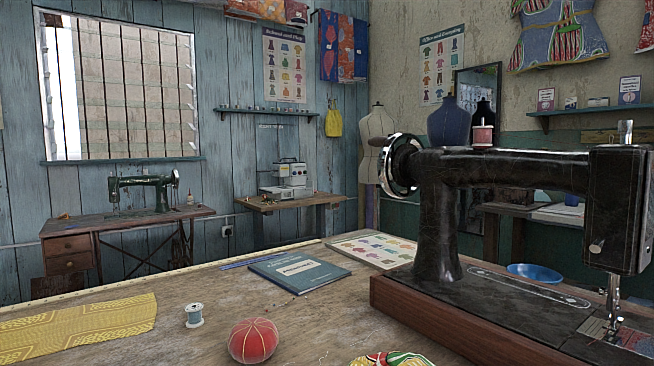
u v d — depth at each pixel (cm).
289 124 285.7
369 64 335.1
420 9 280.4
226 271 80.6
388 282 58.3
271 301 64.7
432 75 275.2
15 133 181.6
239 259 87.4
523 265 73.2
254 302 64.4
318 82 300.6
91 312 60.8
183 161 236.1
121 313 60.4
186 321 57.6
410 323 54.2
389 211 327.3
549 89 198.6
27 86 183.1
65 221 182.5
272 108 269.1
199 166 243.1
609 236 37.0
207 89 242.5
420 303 52.2
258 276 77.2
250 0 244.0
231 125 255.2
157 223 199.0
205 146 244.8
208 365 45.8
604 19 181.8
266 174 276.2
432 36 272.4
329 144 313.5
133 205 219.3
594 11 185.1
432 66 274.5
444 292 53.6
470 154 52.7
